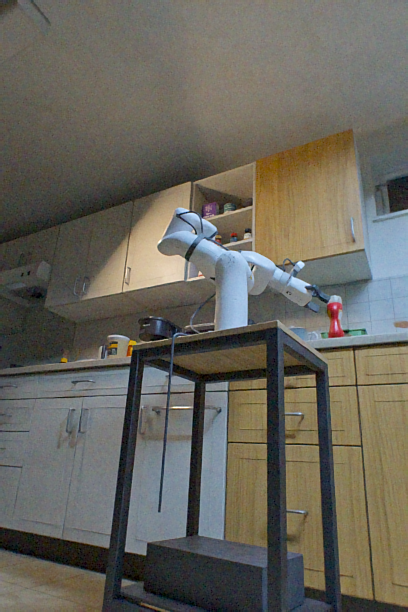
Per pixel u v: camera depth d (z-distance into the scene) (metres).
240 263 1.172
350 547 1.219
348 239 1.861
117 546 0.947
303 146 2.165
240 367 1.230
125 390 1.838
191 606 0.850
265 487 1.402
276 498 0.762
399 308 1.954
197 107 2.326
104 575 1.617
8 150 2.751
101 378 1.936
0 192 3.192
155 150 2.662
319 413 1.075
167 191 2.581
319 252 1.912
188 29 1.918
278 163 2.212
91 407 1.905
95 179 2.972
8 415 2.155
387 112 2.274
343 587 1.196
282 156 2.214
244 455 1.476
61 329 3.141
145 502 1.601
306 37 1.917
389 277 2.026
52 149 2.715
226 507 1.446
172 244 1.309
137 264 2.497
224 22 1.878
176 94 2.255
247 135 2.494
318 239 1.937
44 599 1.288
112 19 1.898
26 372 2.209
